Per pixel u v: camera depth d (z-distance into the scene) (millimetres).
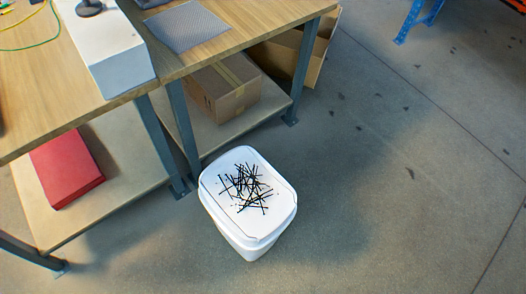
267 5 1022
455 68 2260
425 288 1284
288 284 1224
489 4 3038
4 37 767
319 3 1078
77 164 1115
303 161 1583
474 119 1965
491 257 1408
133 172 1187
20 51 746
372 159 1656
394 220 1462
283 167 1545
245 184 996
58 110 661
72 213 1048
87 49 631
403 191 1566
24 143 598
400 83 2059
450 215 1520
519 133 1957
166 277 1164
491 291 1304
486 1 3067
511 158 1813
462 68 2275
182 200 1365
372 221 1444
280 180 1040
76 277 1094
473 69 2293
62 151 1134
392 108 1908
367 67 2105
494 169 1741
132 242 1220
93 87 716
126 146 1249
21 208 1200
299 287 1222
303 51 1292
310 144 1653
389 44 2303
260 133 1646
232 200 987
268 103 1504
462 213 1536
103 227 1232
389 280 1288
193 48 847
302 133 1689
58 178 1067
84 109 675
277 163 1553
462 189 1625
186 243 1257
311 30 1187
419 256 1370
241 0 1018
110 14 710
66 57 759
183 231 1285
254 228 917
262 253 1225
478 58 2395
